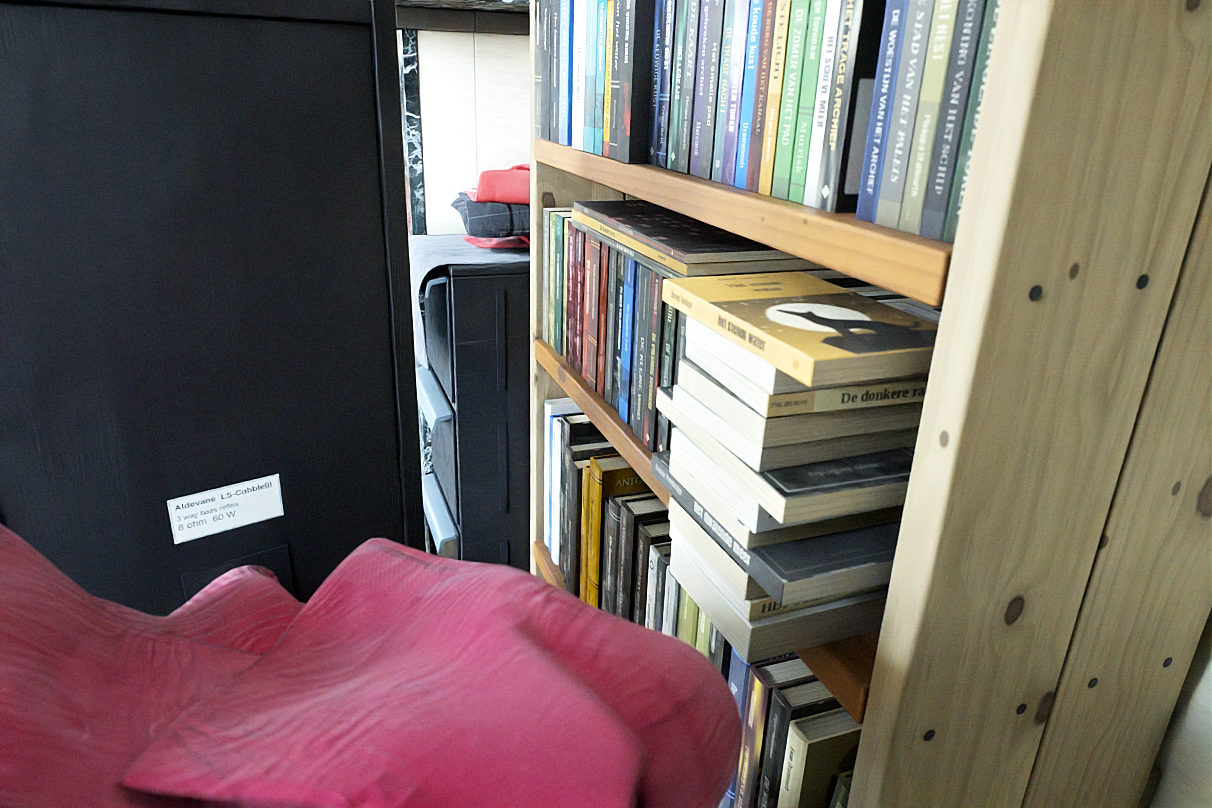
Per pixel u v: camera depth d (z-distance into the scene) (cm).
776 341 44.0
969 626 46.1
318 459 58.4
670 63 68.9
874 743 49.3
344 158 52.8
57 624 32.0
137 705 30.2
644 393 80.2
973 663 47.5
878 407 48.2
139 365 49.4
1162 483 47.5
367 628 39.0
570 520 107.2
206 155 48.0
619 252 83.9
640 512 87.8
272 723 28.5
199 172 48.1
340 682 33.4
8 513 47.7
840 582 47.5
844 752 62.0
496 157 132.1
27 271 44.5
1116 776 58.1
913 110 43.2
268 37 48.0
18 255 44.1
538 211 106.9
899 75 43.9
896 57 44.0
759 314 48.7
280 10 47.6
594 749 25.9
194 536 54.7
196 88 46.6
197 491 53.9
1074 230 38.1
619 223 79.2
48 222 44.4
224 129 48.1
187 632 39.5
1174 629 53.7
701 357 52.8
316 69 50.1
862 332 45.8
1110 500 46.4
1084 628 50.1
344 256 54.9
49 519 49.1
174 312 49.6
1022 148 35.4
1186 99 37.6
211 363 51.9
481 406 117.8
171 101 46.1
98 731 27.2
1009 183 36.0
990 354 39.1
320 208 52.9
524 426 121.4
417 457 62.8
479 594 36.0
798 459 47.7
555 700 27.4
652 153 74.2
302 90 50.0
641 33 71.3
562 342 105.9
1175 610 52.9
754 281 56.6
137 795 24.7
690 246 69.2
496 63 127.0
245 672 34.7
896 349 43.1
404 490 63.1
